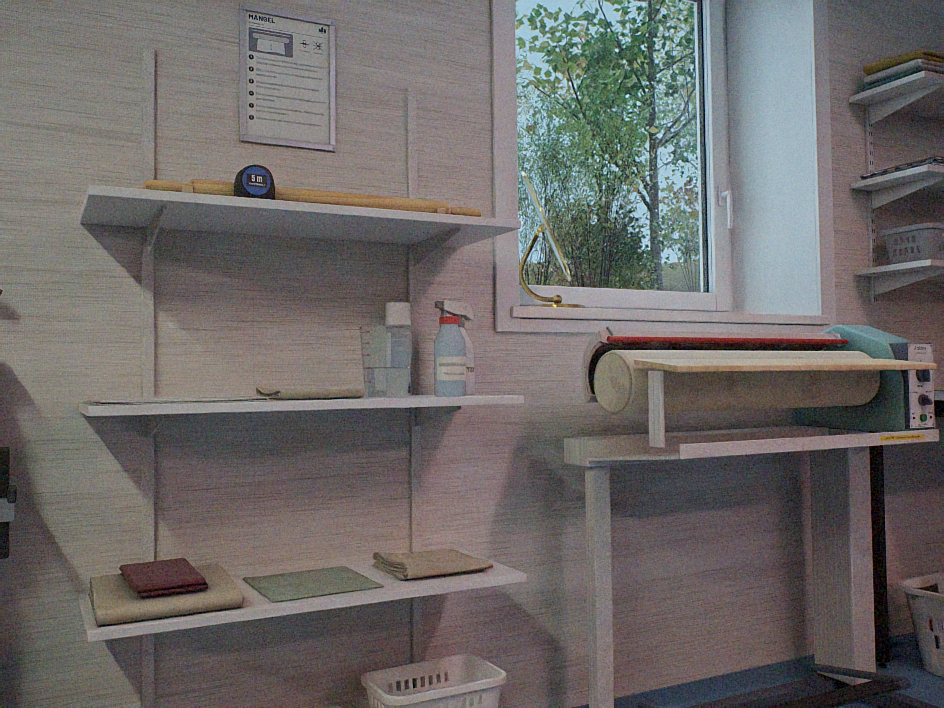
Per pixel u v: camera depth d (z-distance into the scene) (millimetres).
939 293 2977
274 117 1934
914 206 2934
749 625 2525
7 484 1583
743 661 2509
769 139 2882
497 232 1918
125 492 1766
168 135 1831
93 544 1736
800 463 2644
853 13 2829
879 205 2788
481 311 2158
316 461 1951
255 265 1905
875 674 2227
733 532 2510
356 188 2019
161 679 1785
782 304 2829
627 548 2336
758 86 2926
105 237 1767
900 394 2272
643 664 2346
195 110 1858
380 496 2018
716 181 2979
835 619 2447
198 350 1843
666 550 2396
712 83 2987
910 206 2924
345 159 2009
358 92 2030
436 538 2079
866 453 2444
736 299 3013
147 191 1523
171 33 1841
